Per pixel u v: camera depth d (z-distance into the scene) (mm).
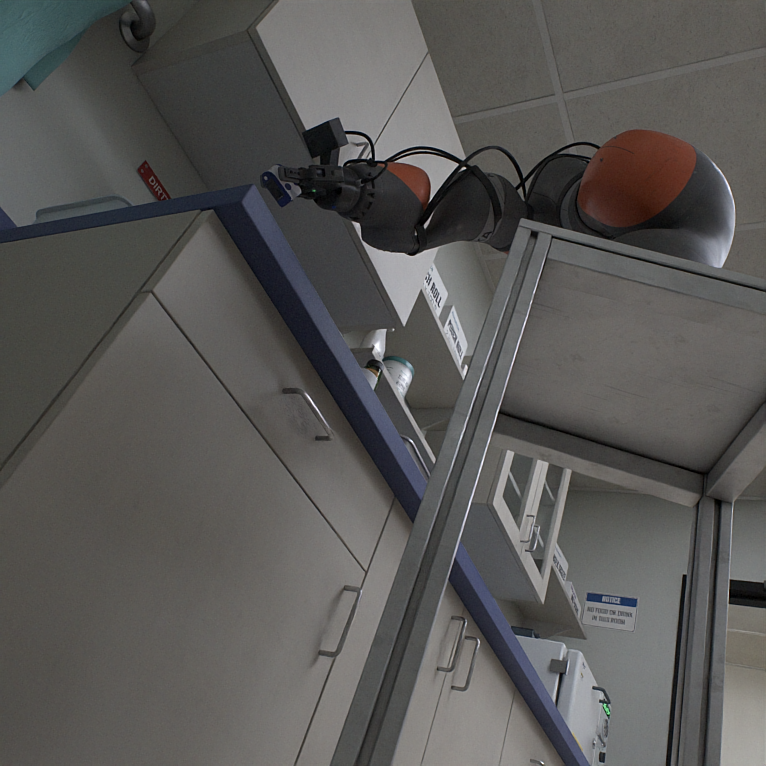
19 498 687
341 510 1142
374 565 1224
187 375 869
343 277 1810
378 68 1788
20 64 1252
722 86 2326
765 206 2567
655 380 970
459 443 675
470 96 2615
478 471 657
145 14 1510
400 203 1362
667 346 921
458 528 623
